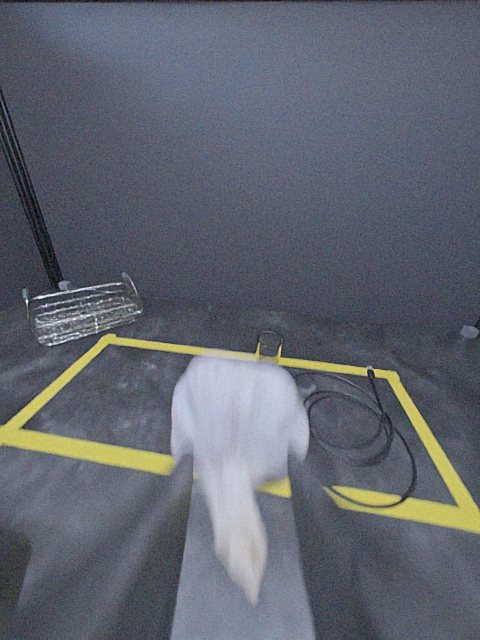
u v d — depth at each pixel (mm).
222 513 61
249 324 724
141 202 699
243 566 50
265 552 52
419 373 571
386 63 497
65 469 341
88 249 795
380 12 465
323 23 482
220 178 641
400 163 573
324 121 555
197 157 625
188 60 537
